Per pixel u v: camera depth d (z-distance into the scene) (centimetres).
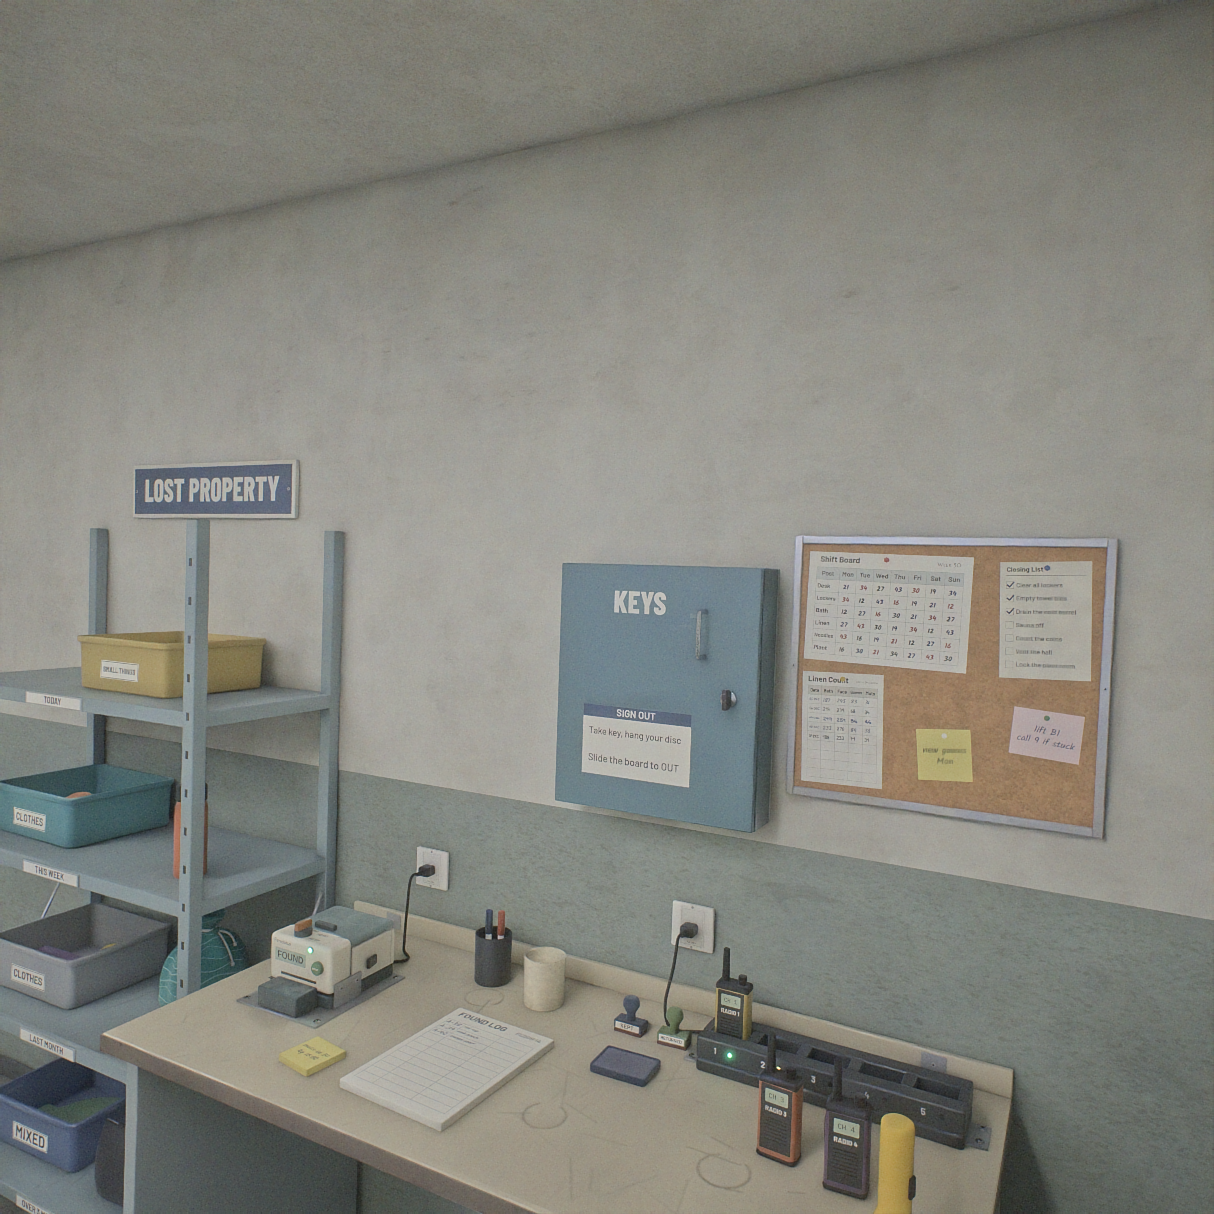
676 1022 160.0
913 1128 110.6
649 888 179.1
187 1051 154.0
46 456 267.5
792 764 163.6
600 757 172.0
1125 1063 141.8
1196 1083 137.6
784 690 165.9
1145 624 139.7
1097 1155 143.8
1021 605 146.3
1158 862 139.3
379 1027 163.9
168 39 155.0
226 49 157.3
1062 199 144.1
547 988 171.3
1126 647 140.9
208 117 181.4
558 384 187.1
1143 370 139.3
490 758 196.2
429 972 186.8
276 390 224.2
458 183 198.0
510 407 192.6
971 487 150.8
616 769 170.4
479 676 197.3
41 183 216.6
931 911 154.7
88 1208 204.8
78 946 247.5
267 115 179.7
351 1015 167.9
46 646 268.9
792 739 163.5
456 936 199.1
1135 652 140.3
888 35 146.7
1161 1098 139.7
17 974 222.9
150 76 167.0
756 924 169.0
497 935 187.4
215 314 233.8
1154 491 138.9
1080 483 143.4
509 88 166.4
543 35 149.8
